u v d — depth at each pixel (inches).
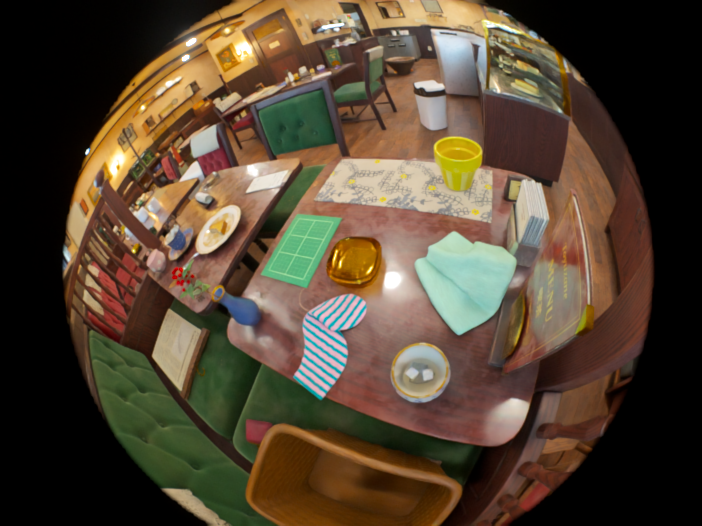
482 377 11.81
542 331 7.13
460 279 14.11
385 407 12.52
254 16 56.14
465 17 78.41
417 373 11.72
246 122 91.17
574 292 5.04
